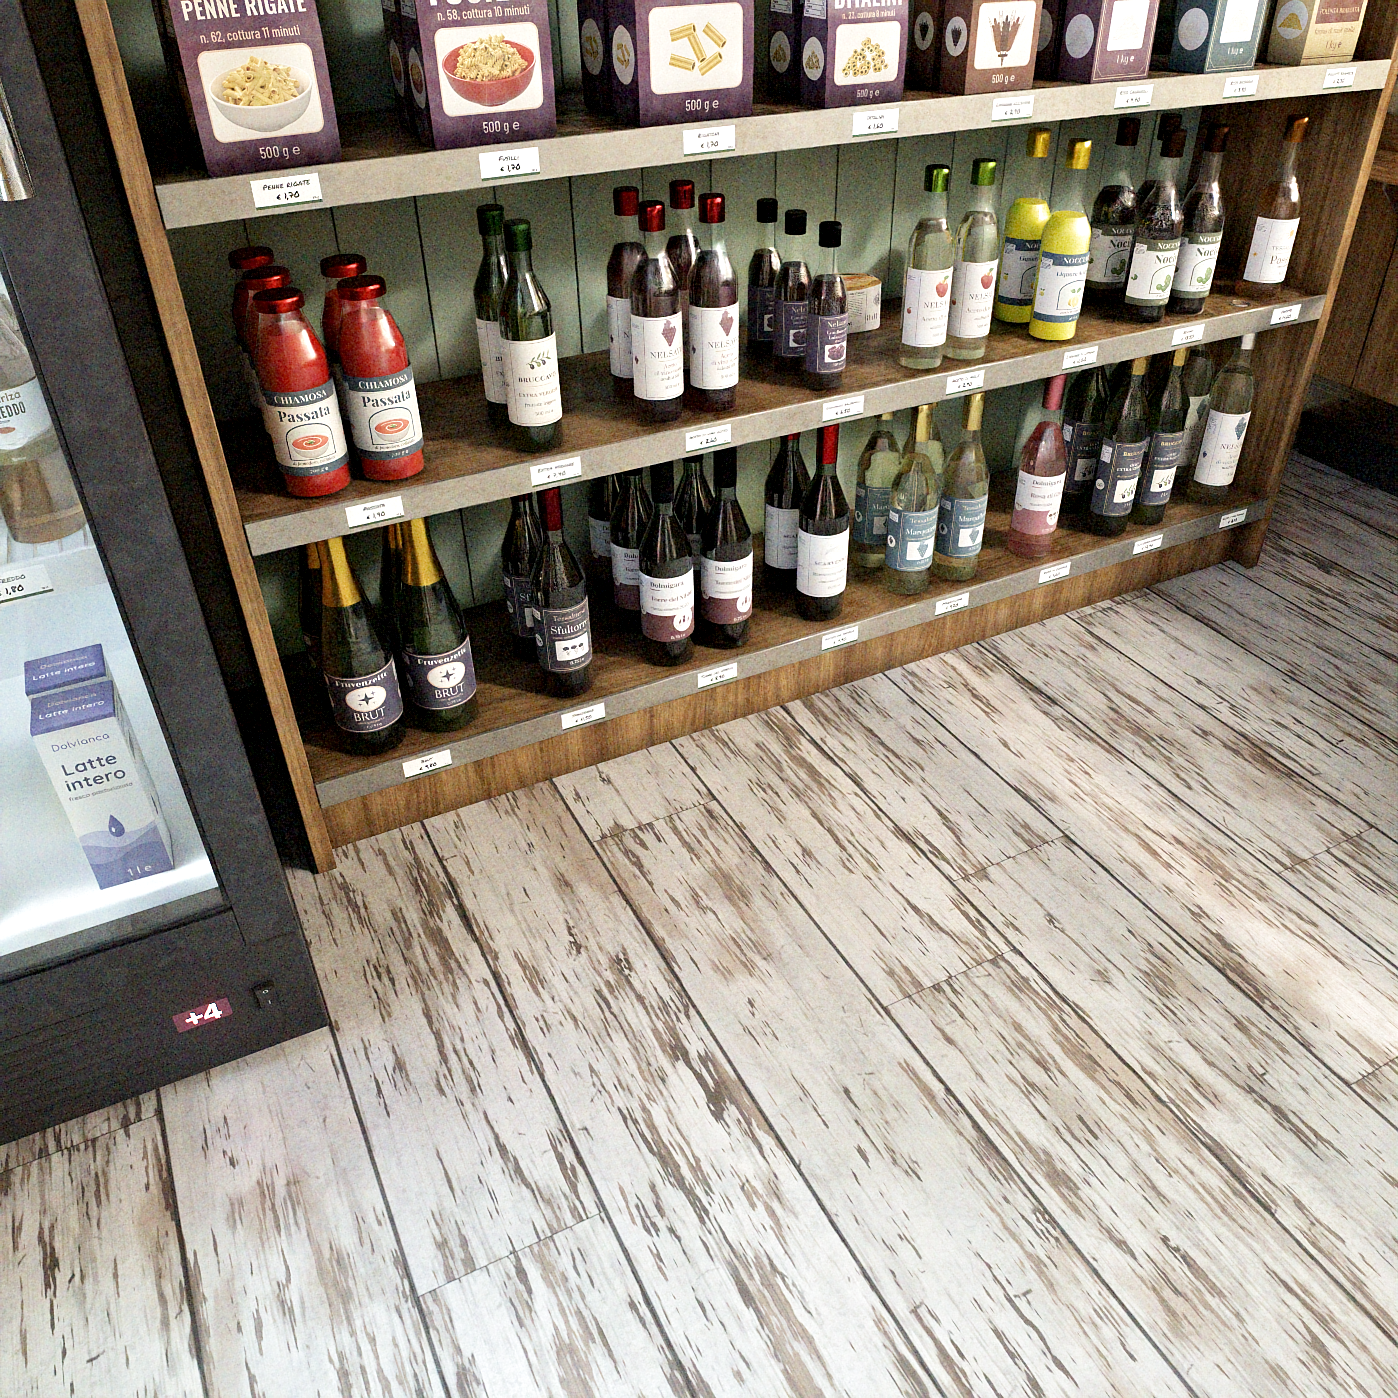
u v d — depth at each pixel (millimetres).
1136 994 1320
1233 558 2132
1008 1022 1292
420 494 1289
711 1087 1230
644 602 1582
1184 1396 966
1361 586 2055
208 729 990
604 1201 1125
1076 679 1833
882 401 1518
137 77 1232
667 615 1577
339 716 1448
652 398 1396
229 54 1008
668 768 1669
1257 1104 1198
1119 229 1705
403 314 1499
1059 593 1958
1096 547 1896
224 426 1448
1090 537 1924
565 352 1630
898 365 1580
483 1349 1011
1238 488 2068
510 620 1618
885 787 1627
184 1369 997
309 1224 1109
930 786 1627
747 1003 1321
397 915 1442
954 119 1347
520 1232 1100
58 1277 1065
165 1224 1109
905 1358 999
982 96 1348
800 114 1258
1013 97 1367
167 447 1467
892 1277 1058
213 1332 1024
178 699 963
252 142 1053
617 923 1425
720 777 1651
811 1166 1152
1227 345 2010
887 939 1396
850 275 1693
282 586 1618
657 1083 1236
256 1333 1023
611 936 1408
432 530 1680
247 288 1232
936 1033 1282
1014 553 1883
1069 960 1364
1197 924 1406
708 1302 1043
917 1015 1303
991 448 2104
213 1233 1101
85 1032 1119
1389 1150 1149
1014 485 2089
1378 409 2260
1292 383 1915
